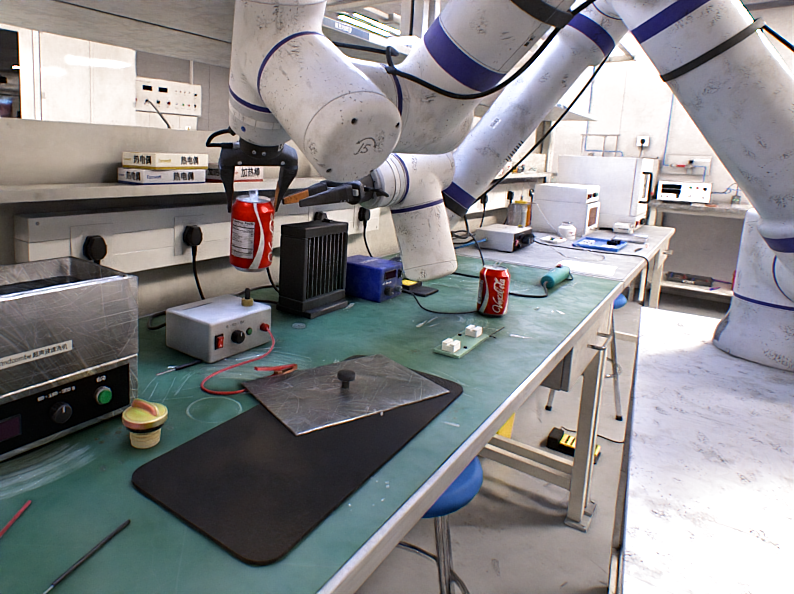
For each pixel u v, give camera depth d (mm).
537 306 1295
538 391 2659
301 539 486
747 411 800
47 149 920
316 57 528
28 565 447
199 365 869
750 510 573
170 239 1082
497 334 1078
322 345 981
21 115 4391
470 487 988
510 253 2004
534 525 1684
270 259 820
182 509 515
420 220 957
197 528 493
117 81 5028
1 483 551
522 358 953
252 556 459
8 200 733
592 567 1524
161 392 768
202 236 1145
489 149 1049
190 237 1094
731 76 807
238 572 447
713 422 760
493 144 1046
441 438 672
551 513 1744
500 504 1778
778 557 509
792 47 799
